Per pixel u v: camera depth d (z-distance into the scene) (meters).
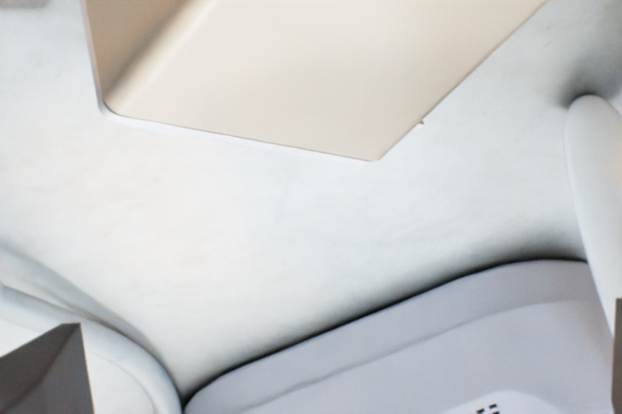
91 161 0.263
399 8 0.193
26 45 0.233
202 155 0.268
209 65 0.195
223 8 0.186
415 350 0.320
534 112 0.278
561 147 0.290
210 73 0.196
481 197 0.300
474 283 0.322
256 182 0.279
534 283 0.321
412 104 0.212
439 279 0.326
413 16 0.195
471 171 0.291
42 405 0.109
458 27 0.199
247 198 0.283
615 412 0.126
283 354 0.335
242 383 0.336
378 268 0.316
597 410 0.304
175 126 0.206
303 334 0.335
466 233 0.311
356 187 0.287
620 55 0.268
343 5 0.190
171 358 0.332
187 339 0.326
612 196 0.259
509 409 0.307
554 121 0.282
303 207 0.290
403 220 0.301
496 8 0.197
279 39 0.193
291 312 0.325
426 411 0.313
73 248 0.285
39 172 0.262
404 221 0.302
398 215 0.299
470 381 0.311
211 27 0.189
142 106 0.199
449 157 0.285
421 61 0.204
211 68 0.196
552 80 0.270
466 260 0.321
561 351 0.310
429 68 0.206
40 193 0.268
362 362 0.326
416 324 0.323
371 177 0.285
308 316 0.328
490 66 0.263
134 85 0.196
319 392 0.325
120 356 0.310
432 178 0.290
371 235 0.304
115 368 0.330
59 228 0.278
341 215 0.295
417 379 0.317
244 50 0.194
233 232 0.292
